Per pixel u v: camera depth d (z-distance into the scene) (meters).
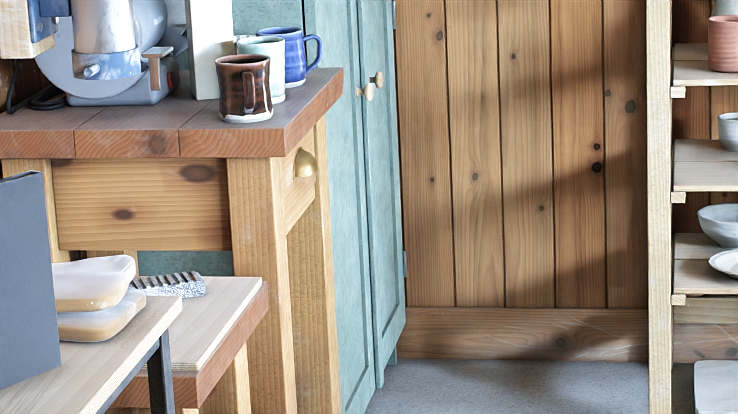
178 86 2.958
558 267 3.996
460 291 4.049
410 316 4.069
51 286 1.905
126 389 2.277
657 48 3.379
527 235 3.988
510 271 4.017
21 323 1.879
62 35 2.705
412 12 3.898
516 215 3.980
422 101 3.947
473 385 3.913
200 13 2.802
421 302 4.072
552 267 3.998
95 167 2.737
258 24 3.095
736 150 3.682
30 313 1.887
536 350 4.040
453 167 3.975
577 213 3.955
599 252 3.970
